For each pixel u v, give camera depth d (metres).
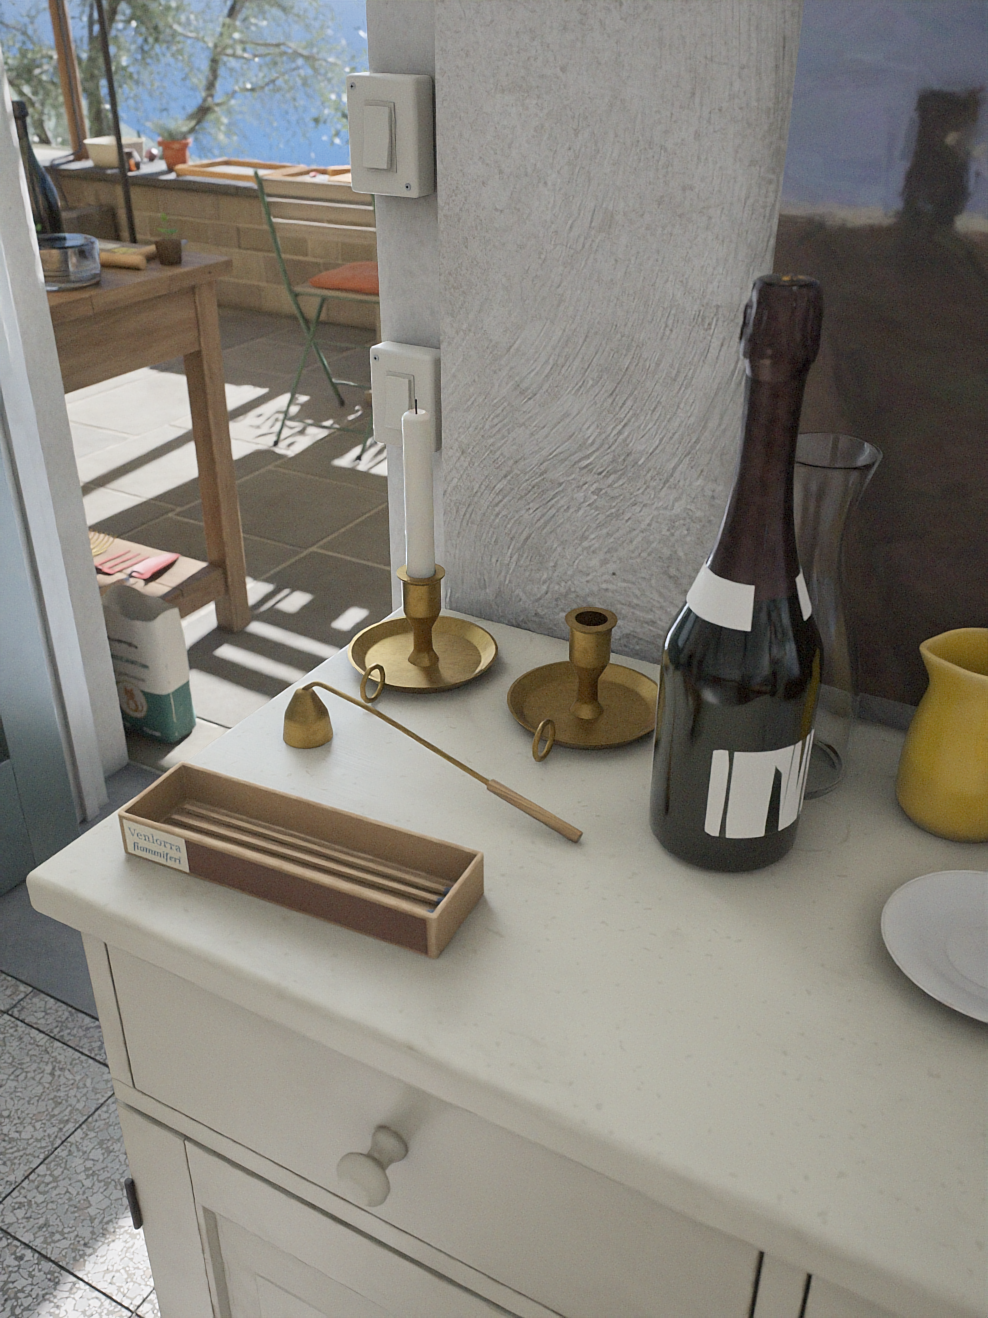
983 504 0.729
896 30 0.645
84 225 5.610
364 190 0.926
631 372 0.838
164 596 2.643
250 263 5.502
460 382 0.917
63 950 1.923
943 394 0.713
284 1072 0.685
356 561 3.216
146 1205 0.849
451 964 0.636
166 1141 0.792
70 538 2.105
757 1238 0.518
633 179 0.779
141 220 5.709
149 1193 0.838
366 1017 0.603
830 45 0.664
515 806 0.738
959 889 0.671
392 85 0.877
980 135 0.647
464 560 0.988
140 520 3.448
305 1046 0.663
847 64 0.663
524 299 0.854
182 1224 0.833
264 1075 0.697
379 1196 0.631
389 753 0.809
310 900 0.660
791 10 0.693
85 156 5.982
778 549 0.623
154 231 5.700
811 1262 0.508
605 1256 0.609
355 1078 0.652
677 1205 0.535
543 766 0.796
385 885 0.680
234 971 0.634
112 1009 0.754
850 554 0.784
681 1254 0.579
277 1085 0.695
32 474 1.909
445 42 0.810
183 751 2.421
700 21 0.719
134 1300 1.418
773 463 0.605
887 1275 0.490
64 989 1.849
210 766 0.794
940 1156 0.534
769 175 0.737
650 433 0.851
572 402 0.871
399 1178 0.673
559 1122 0.552
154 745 2.440
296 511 3.516
